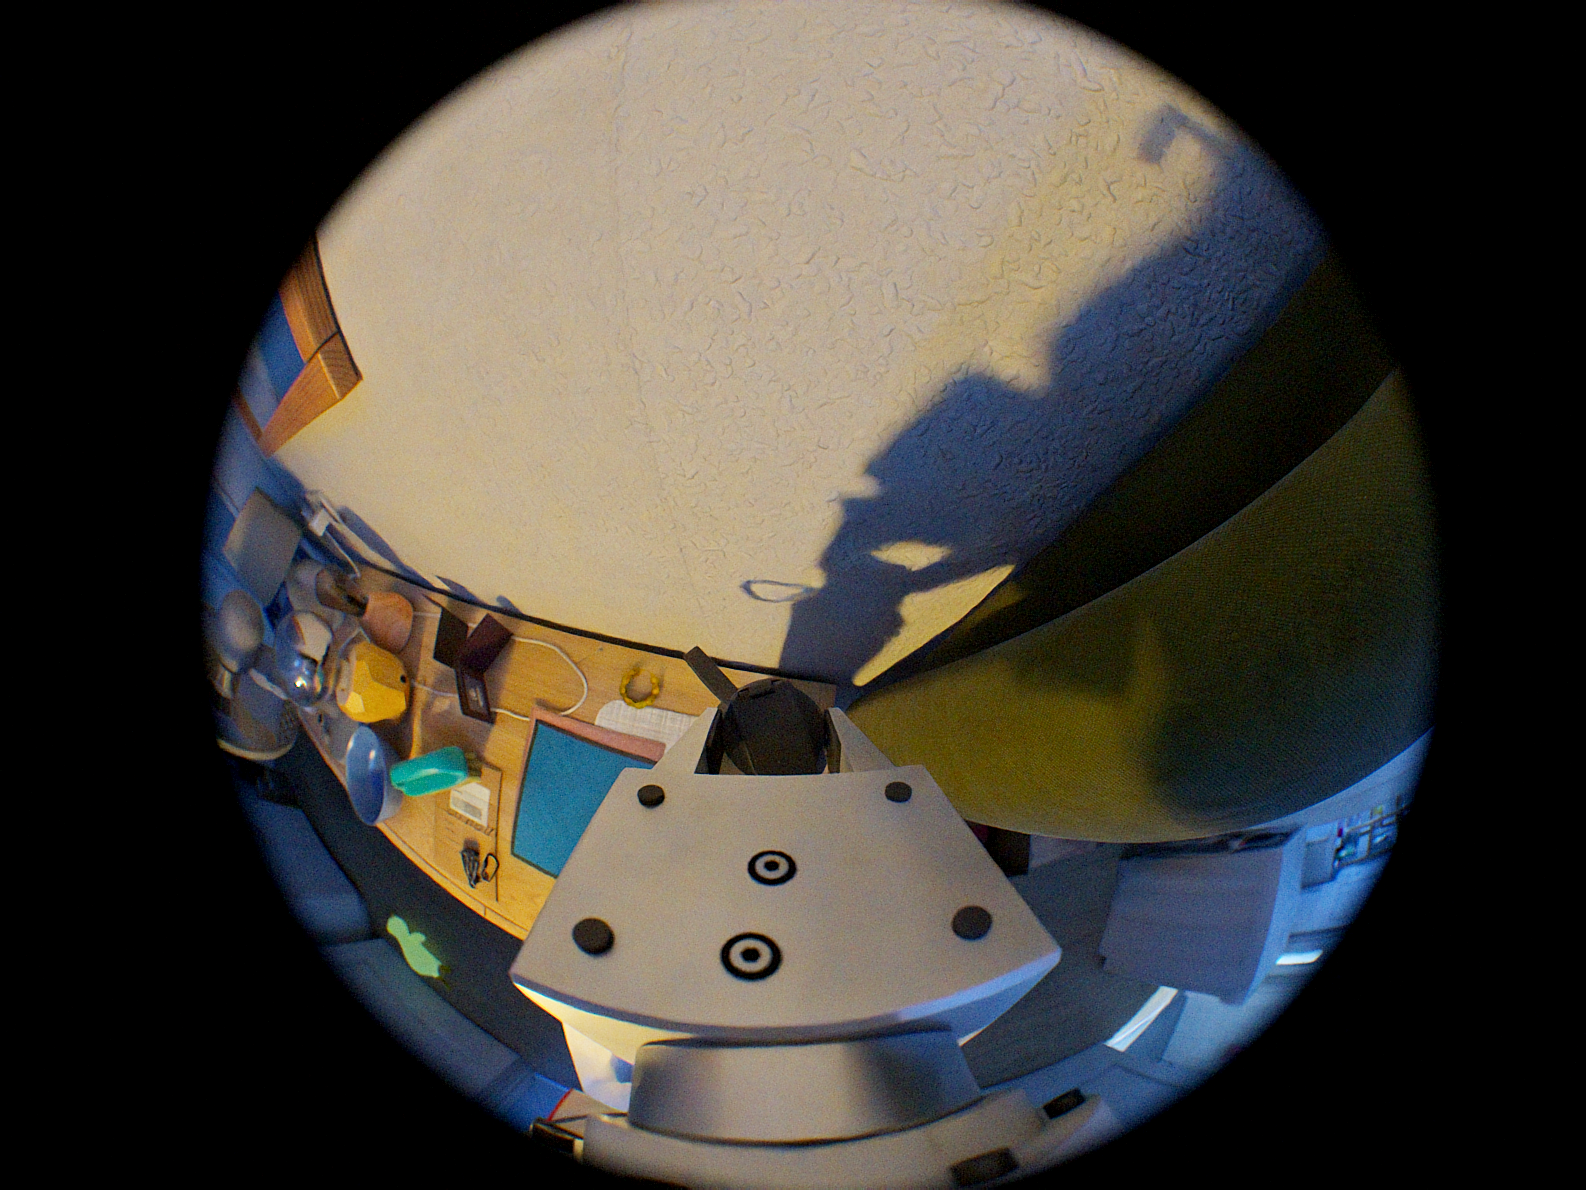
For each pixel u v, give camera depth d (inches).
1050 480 5.24
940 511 6.38
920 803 2.55
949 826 2.22
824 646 12.97
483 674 12.38
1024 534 6.56
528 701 12.58
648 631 13.92
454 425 4.49
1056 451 4.71
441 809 8.18
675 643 14.79
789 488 6.29
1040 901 34.44
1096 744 3.72
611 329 3.53
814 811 2.47
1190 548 2.78
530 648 13.83
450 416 4.26
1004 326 3.23
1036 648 5.14
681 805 2.36
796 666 15.49
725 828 2.18
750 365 4.20
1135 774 3.19
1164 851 31.41
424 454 5.02
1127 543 4.37
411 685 10.49
